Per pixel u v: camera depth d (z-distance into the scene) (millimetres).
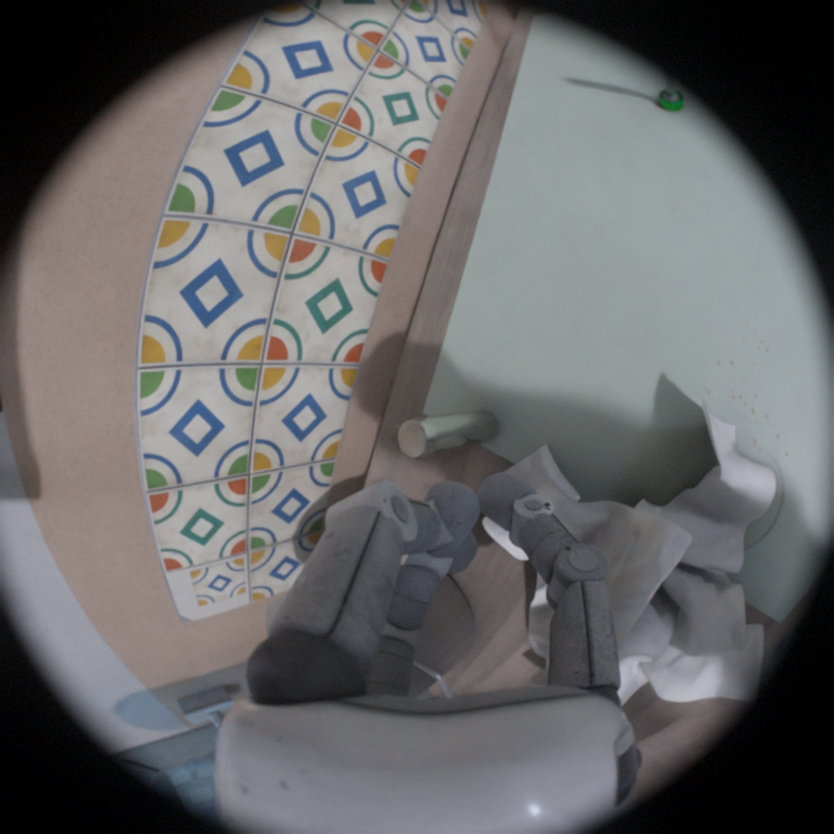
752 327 104
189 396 209
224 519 281
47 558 135
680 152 100
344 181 208
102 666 195
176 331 180
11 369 87
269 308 227
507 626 245
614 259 165
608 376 182
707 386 135
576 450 201
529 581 230
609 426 185
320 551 63
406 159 230
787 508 90
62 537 149
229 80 93
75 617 163
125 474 194
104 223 104
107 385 159
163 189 123
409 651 98
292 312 243
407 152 225
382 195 238
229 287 195
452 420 201
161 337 173
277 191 178
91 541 177
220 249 175
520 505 120
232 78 93
